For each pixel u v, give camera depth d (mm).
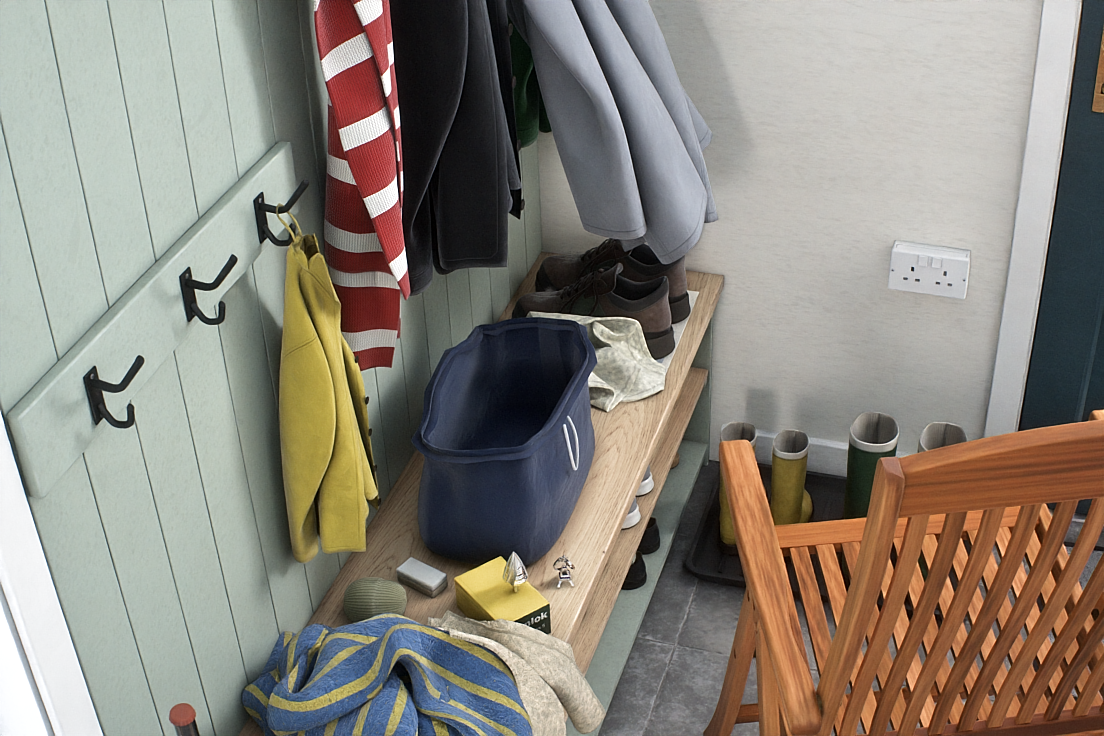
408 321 2370
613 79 2215
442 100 2024
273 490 1987
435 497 2214
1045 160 2565
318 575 2171
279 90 1831
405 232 2140
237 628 1937
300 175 1926
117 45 1474
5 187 1336
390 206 1912
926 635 2144
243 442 1883
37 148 1374
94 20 1427
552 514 2242
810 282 2873
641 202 2320
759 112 2706
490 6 2075
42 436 1424
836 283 2857
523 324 2418
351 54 1802
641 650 2735
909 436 3002
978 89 2550
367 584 2142
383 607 2125
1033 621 2155
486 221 2141
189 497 1766
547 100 2264
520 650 2044
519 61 2514
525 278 2929
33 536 1451
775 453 2759
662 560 2845
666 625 2786
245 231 1768
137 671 1698
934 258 2710
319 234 2008
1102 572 1579
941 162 2650
